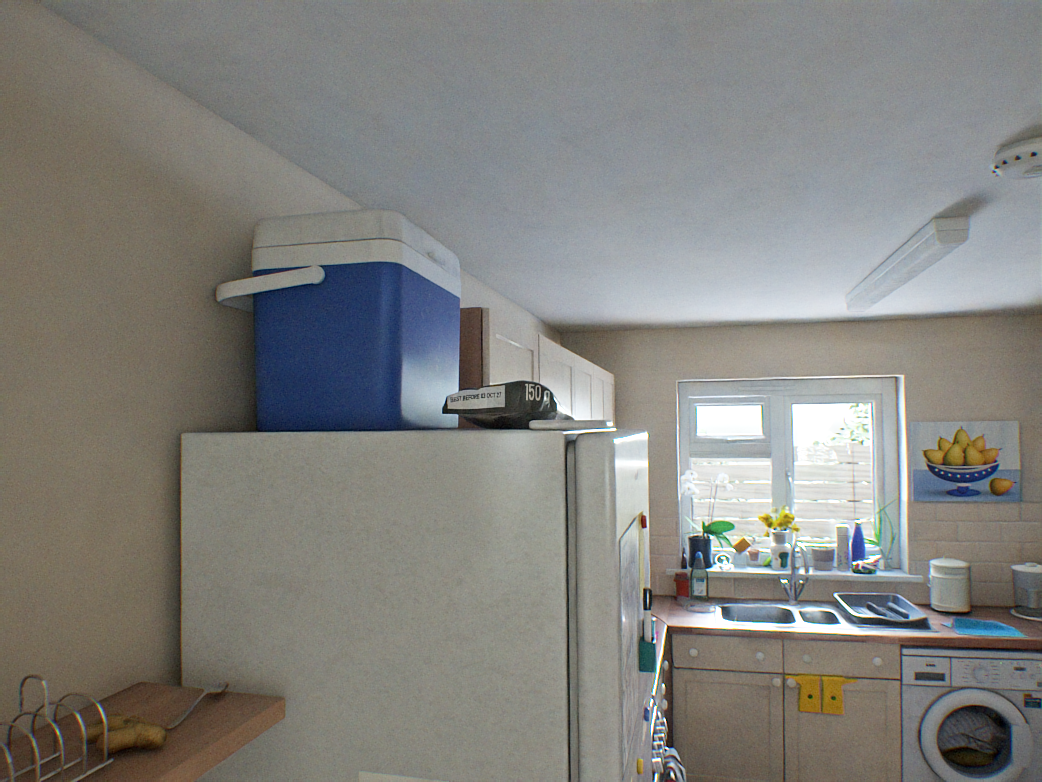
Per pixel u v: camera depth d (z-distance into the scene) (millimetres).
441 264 1298
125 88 1011
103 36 953
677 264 2422
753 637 3315
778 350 3905
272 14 914
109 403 977
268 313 1137
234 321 1251
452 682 954
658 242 2123
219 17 917
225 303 1186
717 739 3358
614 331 4125
